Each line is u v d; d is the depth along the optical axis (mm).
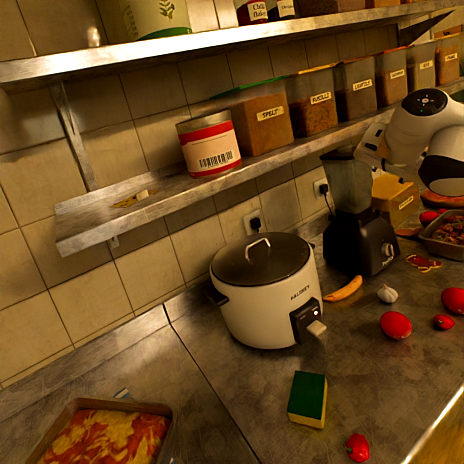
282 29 769
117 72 834
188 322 992
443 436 547
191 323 983
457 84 1227
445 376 609
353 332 775
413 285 876
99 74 796
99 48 567
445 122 538
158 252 987
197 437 625
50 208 821
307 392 623
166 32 681
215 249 1092
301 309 737
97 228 598
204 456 587
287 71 1172
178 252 1022
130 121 903
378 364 673
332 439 556
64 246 571
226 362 793
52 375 847
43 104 789
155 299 998
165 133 959
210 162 743
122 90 883
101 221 623
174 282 1026
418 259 968
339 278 1000
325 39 1254
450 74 1302
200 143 733
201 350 857
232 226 1118
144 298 979
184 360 838
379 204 1224
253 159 826
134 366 866
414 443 517
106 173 884
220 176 731
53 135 808
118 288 934
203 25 985
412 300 823
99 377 860
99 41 839
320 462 527
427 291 840
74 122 816
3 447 723
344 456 526
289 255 804
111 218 625
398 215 1208
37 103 782
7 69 502
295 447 560
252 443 586
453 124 537
